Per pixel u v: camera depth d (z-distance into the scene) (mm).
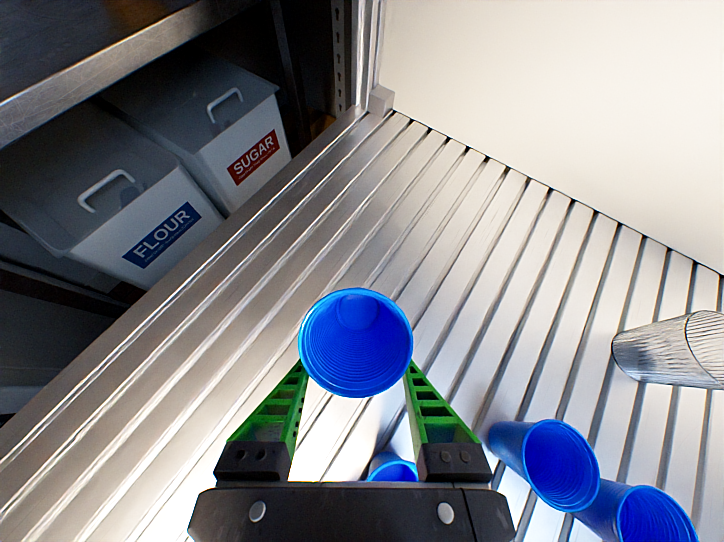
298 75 697
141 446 278
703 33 244
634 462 291
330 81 1167
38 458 269
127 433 292
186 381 305
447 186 438
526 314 360
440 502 90
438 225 406
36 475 265
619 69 295
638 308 366
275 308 351
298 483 104
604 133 348
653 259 399
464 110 431
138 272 632
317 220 403
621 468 294
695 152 310
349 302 229
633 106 311
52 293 481
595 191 410
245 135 681
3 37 350
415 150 467
